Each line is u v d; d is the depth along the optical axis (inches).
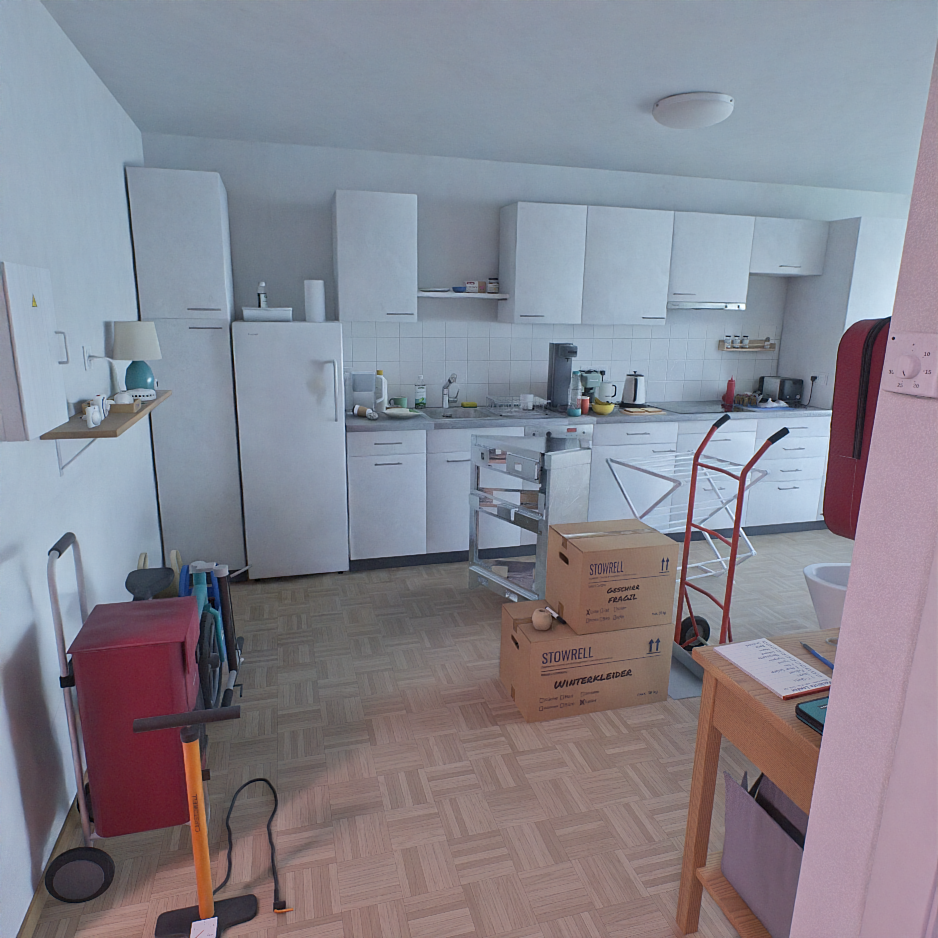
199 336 129.24
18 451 66.43
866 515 37.25
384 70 100.66
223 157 143.21
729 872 60.18
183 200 123.07
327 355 135.18
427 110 120.23
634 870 71.34
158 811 66.64
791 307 187.77
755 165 159.55
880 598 36.62
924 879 34.38
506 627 104.01
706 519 153.68
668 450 162.94
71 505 81.82
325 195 150.52
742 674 54.88
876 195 190.31
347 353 159.83
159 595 119.95
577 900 67.58
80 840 74.19
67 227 85.79
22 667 64.76
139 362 103.90
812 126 126.46
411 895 67.85
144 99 116.45
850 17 80.55
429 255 159.95
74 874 65.10
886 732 36.67
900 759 35.41
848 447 44.59
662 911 66.48
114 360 106.52
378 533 148.82
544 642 94.19
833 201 186.91
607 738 93.54
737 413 165.90
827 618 116.22
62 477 79.06
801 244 172.50
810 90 106.53
